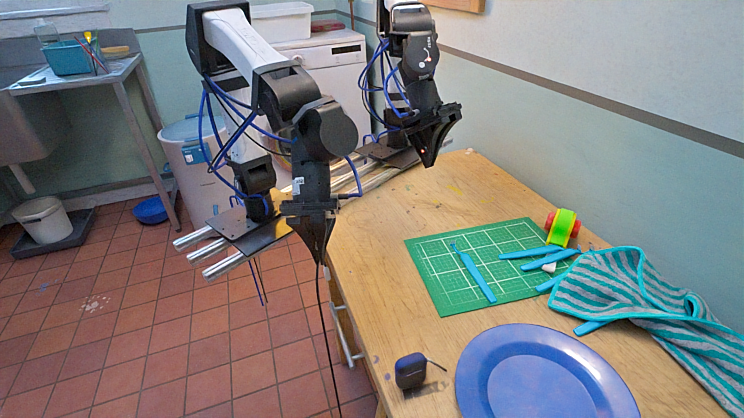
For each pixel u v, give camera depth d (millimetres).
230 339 1546
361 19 1987
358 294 705
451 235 831
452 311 655
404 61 640
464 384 525
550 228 788
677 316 569
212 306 1701
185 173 1879
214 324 1614
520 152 1016
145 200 2350
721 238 600
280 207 520
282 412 1280
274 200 936
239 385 1371
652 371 546
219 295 1756
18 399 1376
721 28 538
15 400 1373
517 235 818
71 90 2164
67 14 1983
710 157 589
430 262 762
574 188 865
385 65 1811
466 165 1108
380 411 1080
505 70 998
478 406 501
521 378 543
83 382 1419
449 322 640
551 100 871
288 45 1750
